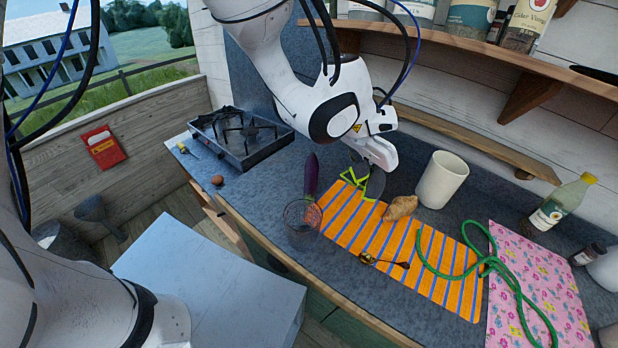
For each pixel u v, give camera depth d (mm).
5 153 80
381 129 384
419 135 664
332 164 671
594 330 186
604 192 284
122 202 1282
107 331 127
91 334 110
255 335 274
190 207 1566
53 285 77
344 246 429
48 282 72
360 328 463
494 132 470
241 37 198
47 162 737
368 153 458
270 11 169
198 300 310
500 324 252
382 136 759
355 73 290
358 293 344
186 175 1207
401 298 329
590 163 294
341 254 416
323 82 298
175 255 379
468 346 237
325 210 512
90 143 921
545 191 414
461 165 469
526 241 396
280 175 620
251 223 475
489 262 350
